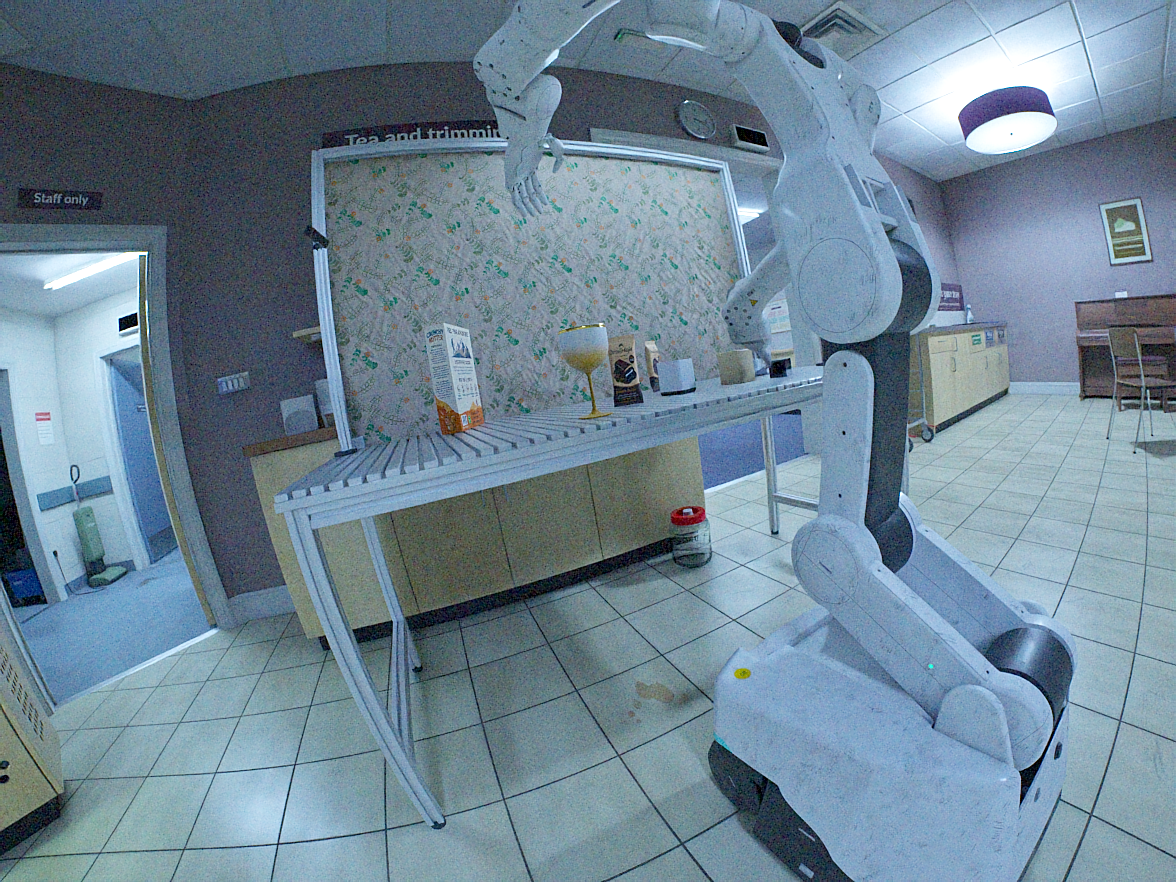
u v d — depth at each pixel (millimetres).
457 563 1600
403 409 1309
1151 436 1573
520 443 719
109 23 597
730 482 3020
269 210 1644
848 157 474
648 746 898
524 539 1706
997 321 4099
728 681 626
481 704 1126
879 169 512
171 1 699
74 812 367
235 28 1032
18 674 431
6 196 579
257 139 1547
